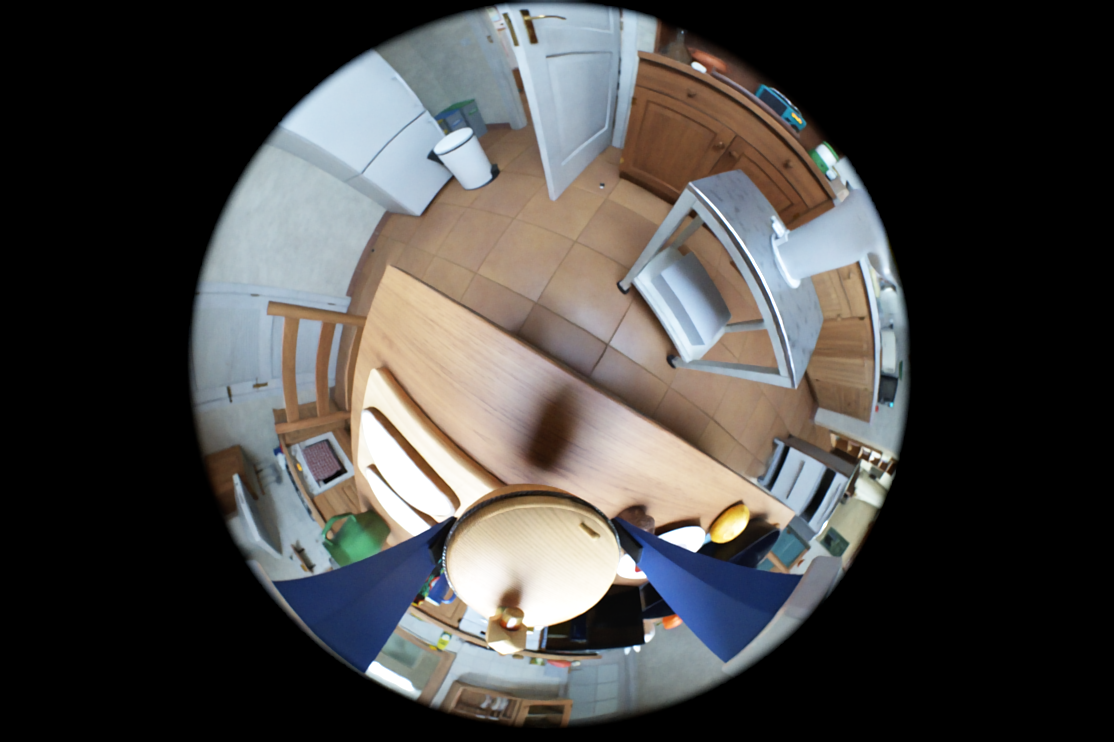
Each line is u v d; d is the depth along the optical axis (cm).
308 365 84.1
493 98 42.8
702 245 76.2
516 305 92.9
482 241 92.6
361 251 97.1
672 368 85.4
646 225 80.5
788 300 15.3
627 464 16.0
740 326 49.9
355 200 58.4
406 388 18.5
